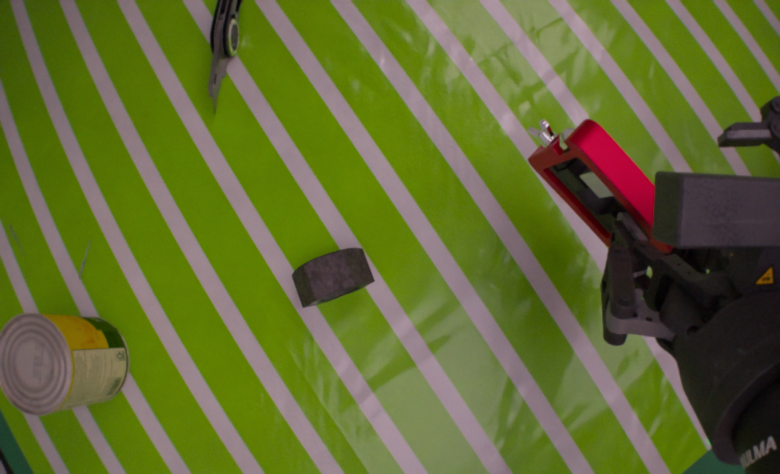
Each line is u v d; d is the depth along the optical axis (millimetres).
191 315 480
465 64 504
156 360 476
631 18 509
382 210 489
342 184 492
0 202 494
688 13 510
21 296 483
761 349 216
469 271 483
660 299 314
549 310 478
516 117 498
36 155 499
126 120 501
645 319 277
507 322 477
